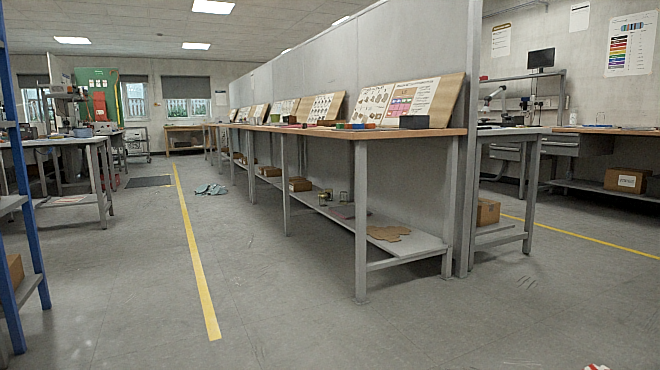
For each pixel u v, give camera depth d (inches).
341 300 69.82
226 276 81.25
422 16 81.22
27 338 57.26
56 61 190.22
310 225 119.23
